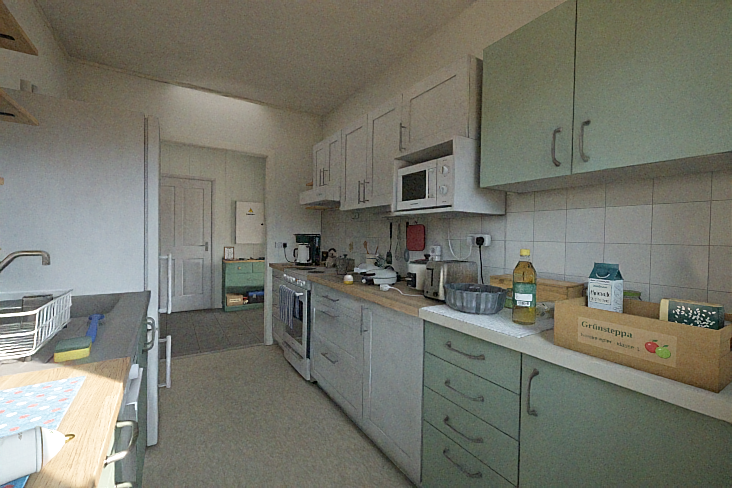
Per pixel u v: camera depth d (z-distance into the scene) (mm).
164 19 2072
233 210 5184
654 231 1173
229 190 5144
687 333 687
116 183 1616
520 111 1312
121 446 770
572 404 882
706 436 662
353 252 3080
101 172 1583
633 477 766
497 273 1732
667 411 714
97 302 1504
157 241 1718
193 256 4895
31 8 1874
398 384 1560
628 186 1240
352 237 3098
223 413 2117
